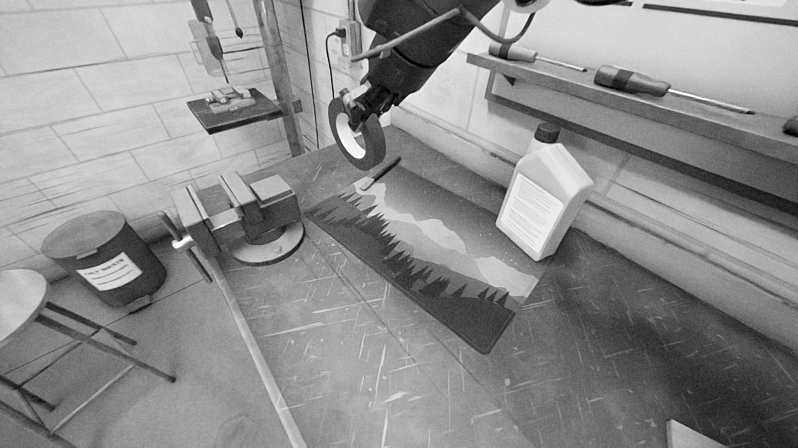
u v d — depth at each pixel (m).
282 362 0.490
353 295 0.586
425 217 0.752
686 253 0.574
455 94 0.859
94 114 1.396
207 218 0.510
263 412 1.213
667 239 0.602
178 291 1.625
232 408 1.222
